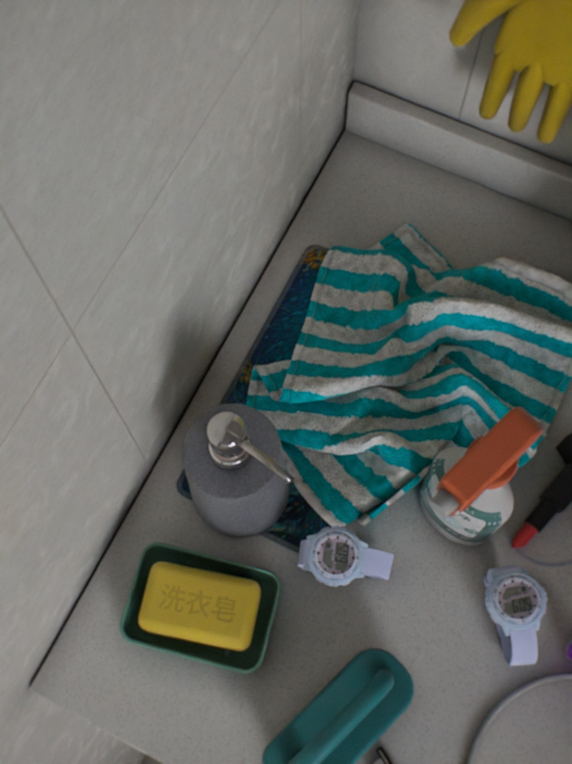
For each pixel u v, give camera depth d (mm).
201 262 692
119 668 749
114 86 448
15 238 423
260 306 861
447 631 755
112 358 605
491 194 899
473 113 843
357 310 840
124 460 727
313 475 788
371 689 662
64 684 746
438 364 820
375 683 666
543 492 779
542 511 771
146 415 730
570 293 813
